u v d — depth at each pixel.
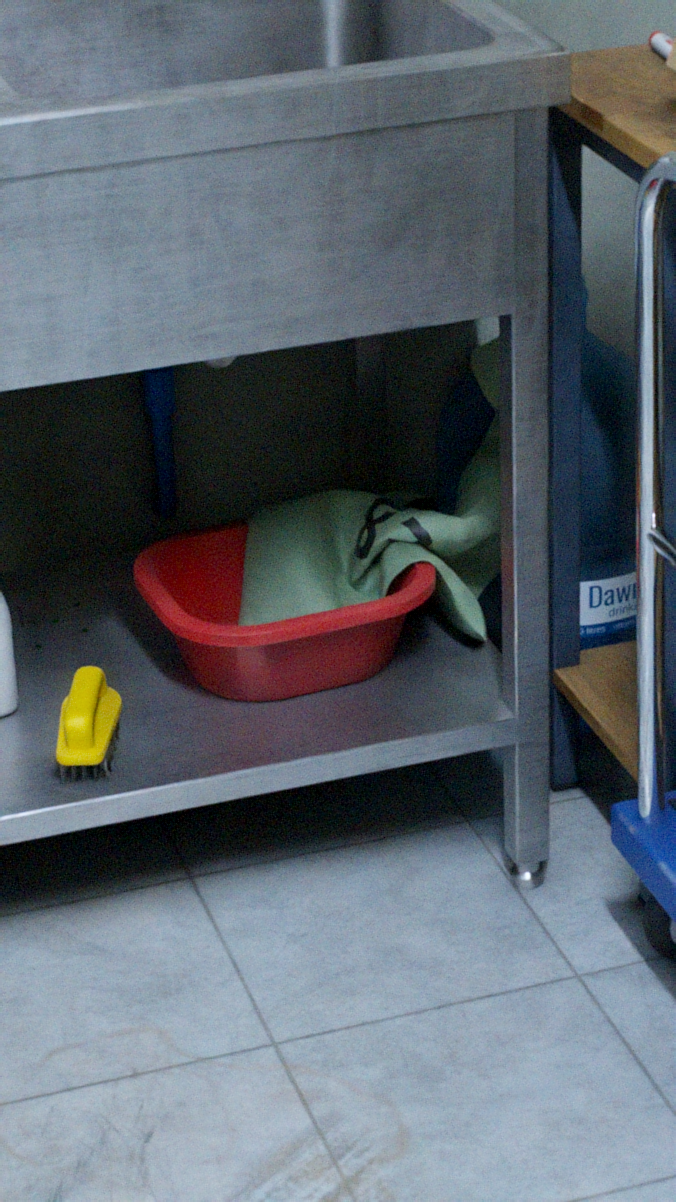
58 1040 2.449
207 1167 2.277
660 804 2.426
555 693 2.757
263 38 2.630
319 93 2.197
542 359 2.393
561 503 2.661
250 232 2.236
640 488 2.282
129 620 2.765
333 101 2.203
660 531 2.287
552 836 2.732
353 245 2.271
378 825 2.764
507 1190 2.235
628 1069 2.377
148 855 2.729
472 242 2.304
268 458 2.967
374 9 2.608
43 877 2.699
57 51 2.572
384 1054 2.411
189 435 2.925
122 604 2.799
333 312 2.292
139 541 2.961
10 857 2.735
